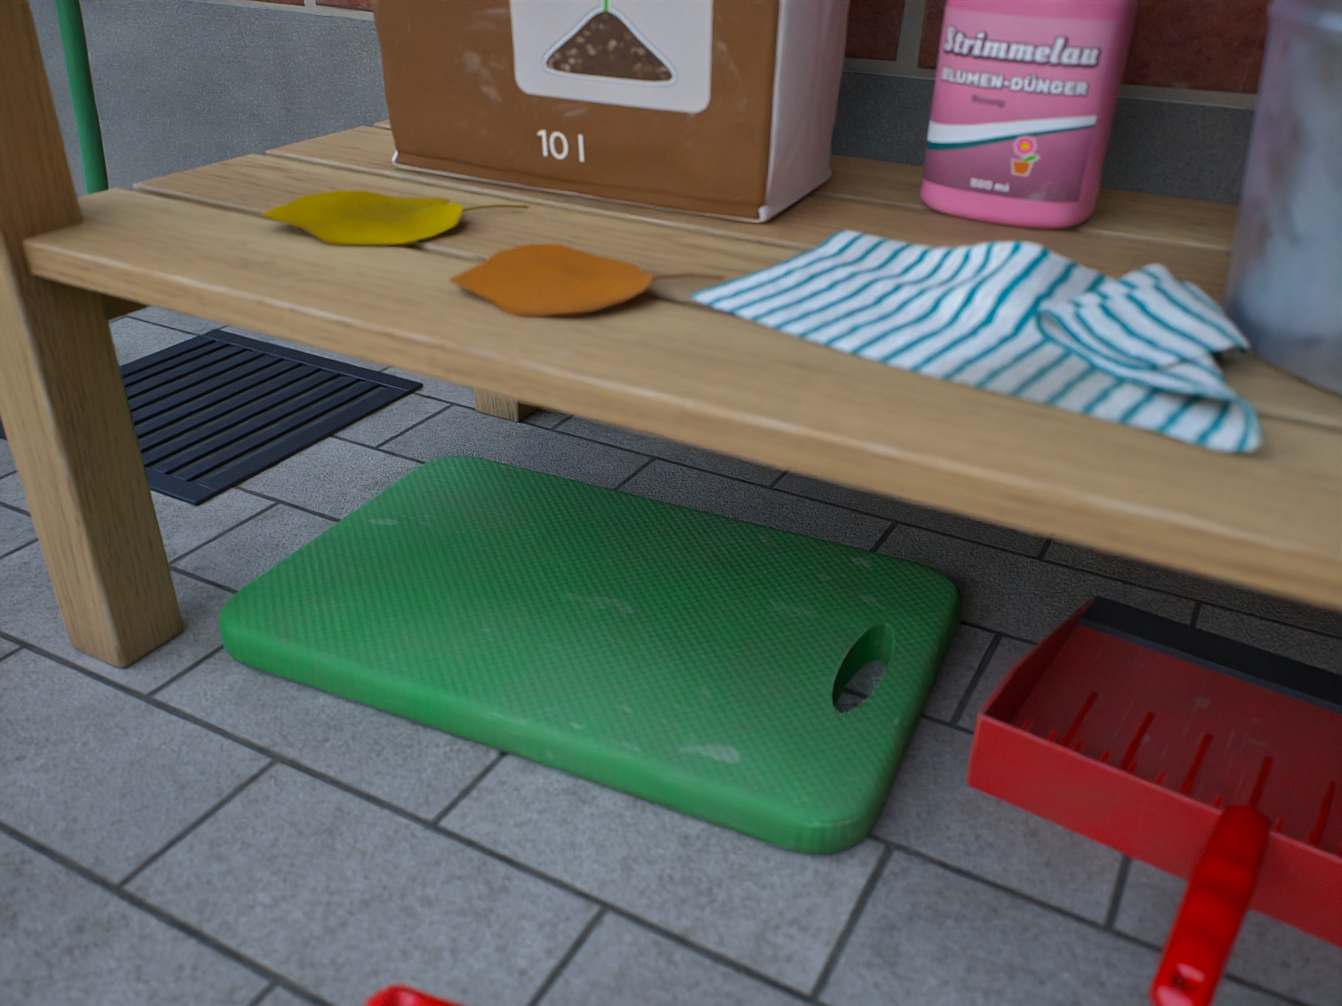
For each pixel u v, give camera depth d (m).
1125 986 0.500
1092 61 0.552
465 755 0.615
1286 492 0.357
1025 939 0.520
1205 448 0.382
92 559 0.636
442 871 0.547
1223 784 0.603
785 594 0.704
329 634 0.661
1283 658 0.702
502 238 0.573
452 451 0.922
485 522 0.773
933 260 0.522
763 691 0.622
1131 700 0.660
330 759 0.612
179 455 0.907
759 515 0.841
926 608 0.694
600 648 0.653
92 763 0.608
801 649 0.655
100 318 0.601
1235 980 0.504
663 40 0.574
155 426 0.943
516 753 0.609
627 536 0.760
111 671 0.674
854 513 0.846
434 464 0.844
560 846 0.561
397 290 0.504
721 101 0.578
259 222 0.587
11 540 0.796
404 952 0.508
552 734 0.593
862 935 0.520
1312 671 0.690
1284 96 0.414
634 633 0.666
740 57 0.564
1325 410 0.409
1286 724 0.645
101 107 1.120
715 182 0.598
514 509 0.789
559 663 0.640
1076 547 0.810
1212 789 0.600
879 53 0.749
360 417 0.968
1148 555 0.352
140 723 0.635
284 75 0.993
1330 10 0.385
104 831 0.567
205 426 0.952
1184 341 0.435
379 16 0.641
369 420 0.969
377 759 0.612
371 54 0.940
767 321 0.476
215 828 0.569
